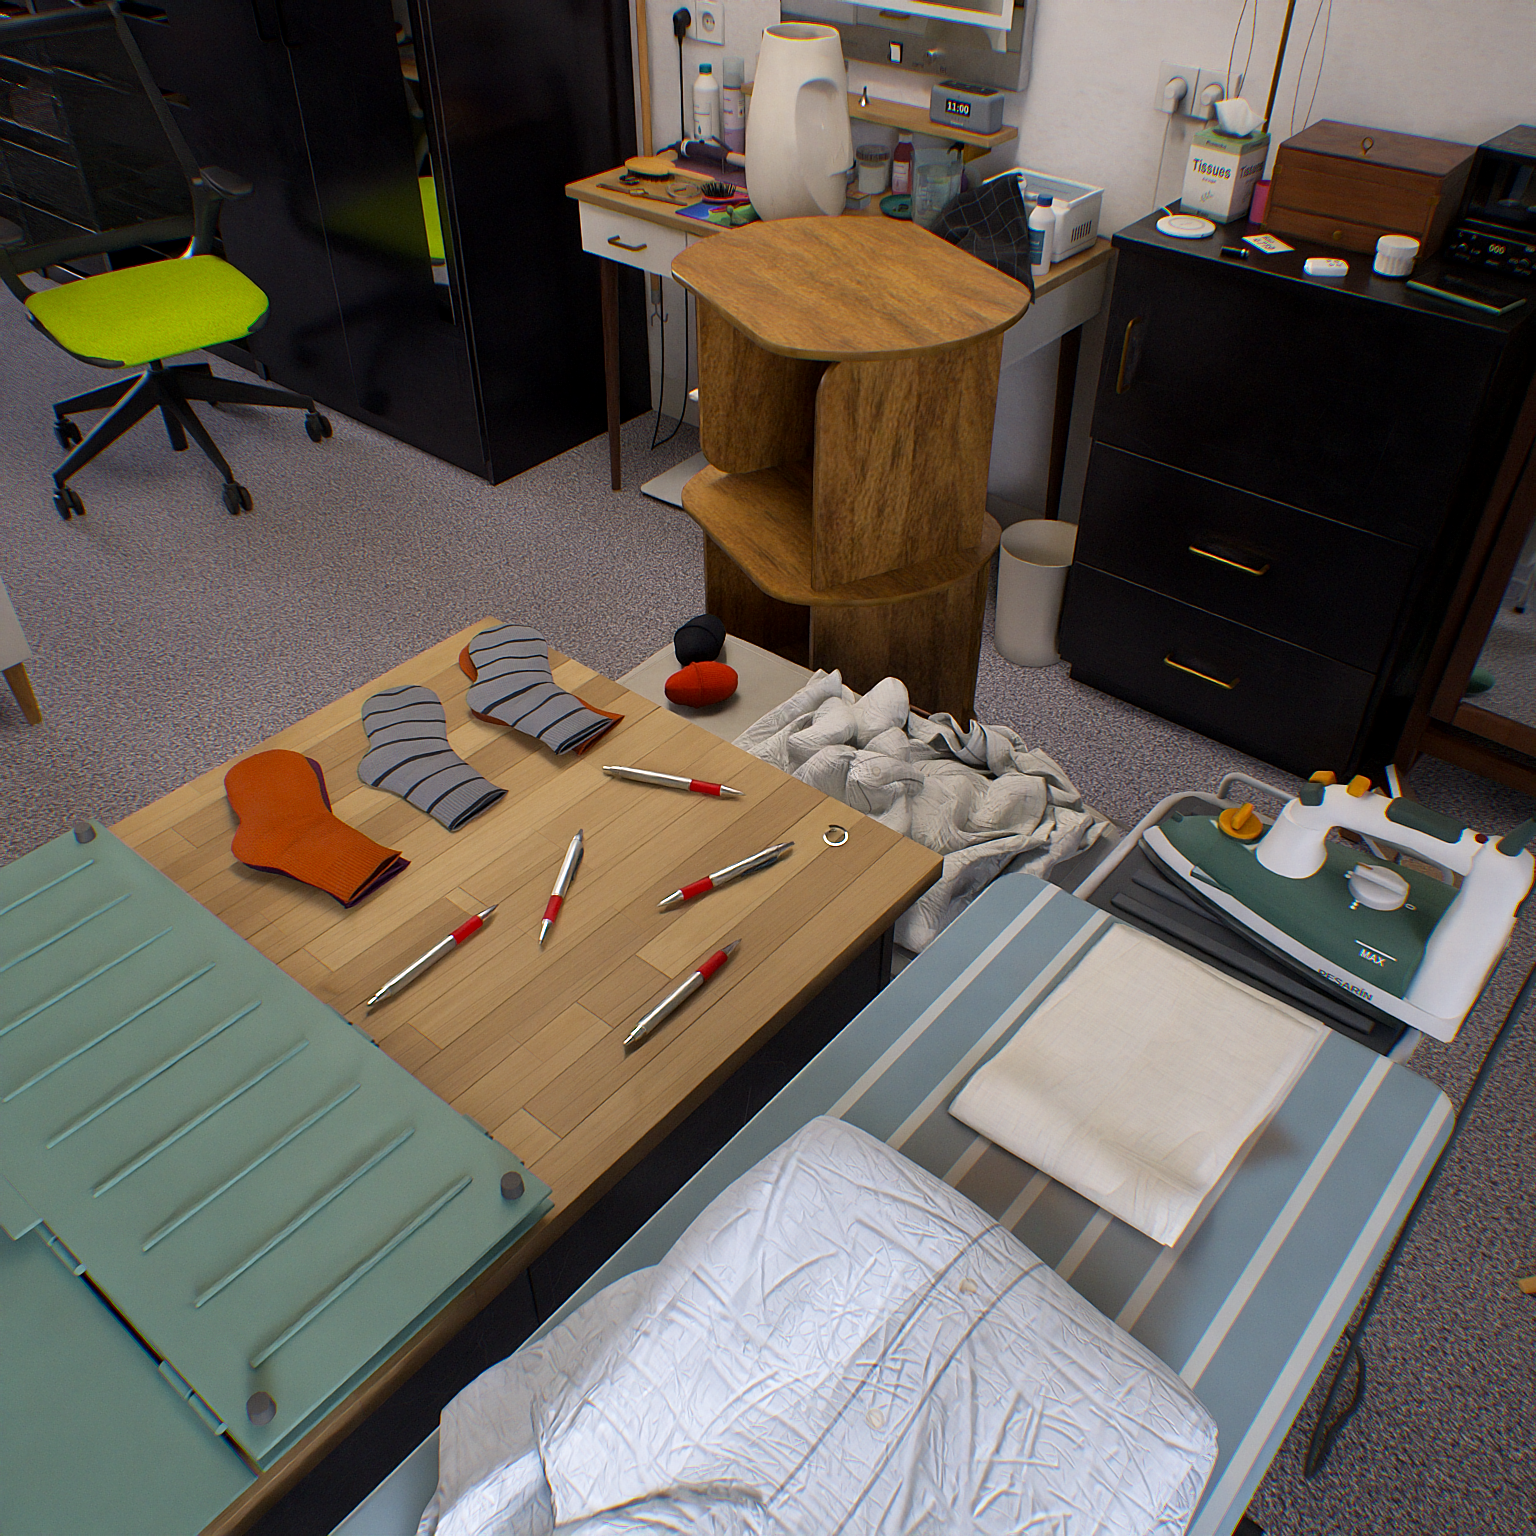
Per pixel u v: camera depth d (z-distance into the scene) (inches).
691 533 132.06
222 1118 38.17
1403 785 99.34
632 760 52.05
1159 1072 39.04
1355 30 90.81
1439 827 39.52
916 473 71.94
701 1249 32.00
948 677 82.12
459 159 120.06
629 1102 40.07
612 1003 42.93
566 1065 41.09
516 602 122.81
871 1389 30.47
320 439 146.21
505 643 56.57
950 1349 30.10
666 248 115.55
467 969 44.01
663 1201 44.68
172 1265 34.77
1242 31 95.27
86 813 101.15
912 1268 31.50
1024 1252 32.11
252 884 46.95
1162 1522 29.30
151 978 42.09
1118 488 99.80
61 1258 35.32
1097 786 103.53
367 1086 39.00
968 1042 40.10
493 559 128.41
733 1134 46.75
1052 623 112.13
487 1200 36.20
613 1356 30.42
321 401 153.16
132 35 141.51
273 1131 37.84
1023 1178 36.61
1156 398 94.36
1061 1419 28.67
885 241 75.53
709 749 52.55
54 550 129.61
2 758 106.02
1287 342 86.66
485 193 123.62
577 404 143.33
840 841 48.61
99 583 125.20
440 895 46.55
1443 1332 70.60
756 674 69.97
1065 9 102.35
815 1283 31.42
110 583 125.20
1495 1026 85.93
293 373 151.85
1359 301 82.19
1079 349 112.89
